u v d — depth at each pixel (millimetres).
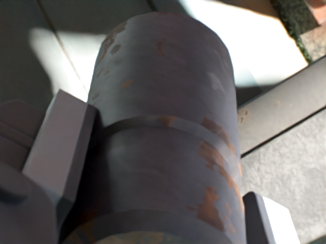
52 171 88
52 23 446
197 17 732
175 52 122
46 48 420
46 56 415
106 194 96
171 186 96
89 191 99
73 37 460
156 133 106
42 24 432
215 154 108
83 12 494
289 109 244
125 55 124
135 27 131
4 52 376
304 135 238
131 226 92
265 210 115
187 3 728
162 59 120
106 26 517
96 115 115
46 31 431
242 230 102
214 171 102
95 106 118
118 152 102
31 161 87
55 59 422
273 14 1152
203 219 93
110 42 132
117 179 98
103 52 133
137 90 114
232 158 112
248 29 918
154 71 117
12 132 101
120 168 99
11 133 100
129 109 110
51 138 96
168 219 92
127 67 120
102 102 116
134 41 127
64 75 422
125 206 93
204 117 111
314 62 242
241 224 102
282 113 245
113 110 112
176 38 126
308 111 241
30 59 397
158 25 129
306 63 1175
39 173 85
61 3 471
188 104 112
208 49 128
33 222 73
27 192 74
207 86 118
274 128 246
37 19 429
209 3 808
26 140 101
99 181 99
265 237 106
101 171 101
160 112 108
